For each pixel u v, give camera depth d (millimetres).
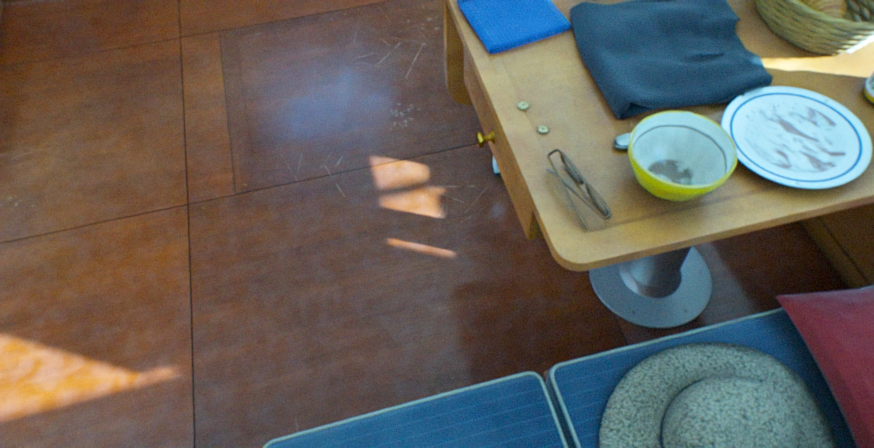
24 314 1651
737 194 900
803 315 1039
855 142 924
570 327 1576
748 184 909
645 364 1048
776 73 1034
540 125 985
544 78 1049
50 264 1736
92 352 1584
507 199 1811
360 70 2143
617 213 888
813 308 1034
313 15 2315
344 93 2082
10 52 2238
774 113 976
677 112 891
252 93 2094
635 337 1556
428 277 1671
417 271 1683
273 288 1669
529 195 922
